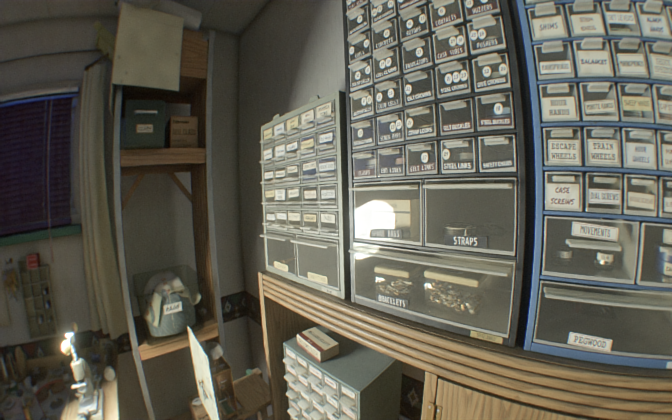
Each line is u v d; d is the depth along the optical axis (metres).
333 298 0.530
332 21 0.844
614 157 0.178
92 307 0.869
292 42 1.019
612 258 0.205
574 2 0.183
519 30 0.432
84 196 0.832
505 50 0.267
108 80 0.896
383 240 0.454
